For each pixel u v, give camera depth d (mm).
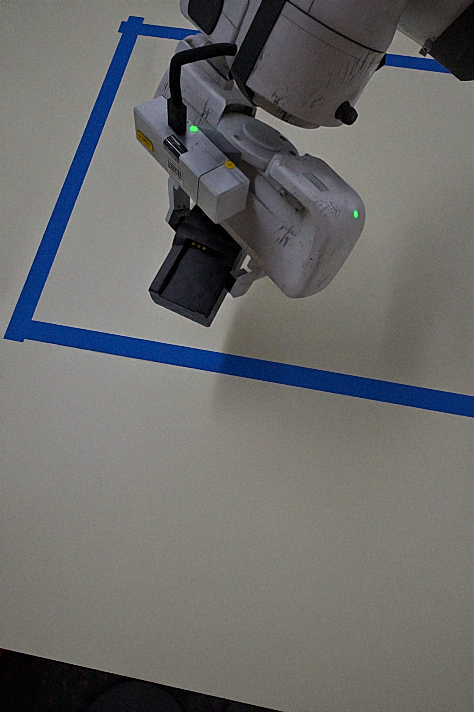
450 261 550
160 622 427
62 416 490
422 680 412
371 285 540
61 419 489
